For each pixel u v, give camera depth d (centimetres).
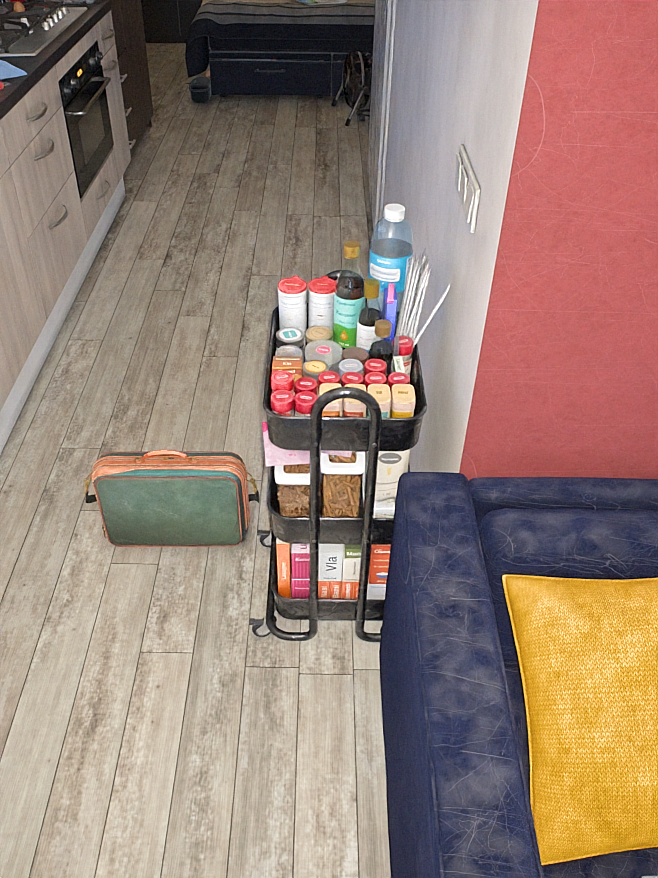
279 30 480.2
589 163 109.6
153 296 317.0
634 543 125.6
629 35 98.3
